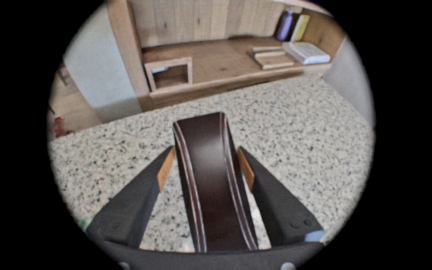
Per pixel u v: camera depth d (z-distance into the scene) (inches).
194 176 5.40
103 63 15.68
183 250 10.53
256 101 21.84
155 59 18.53
